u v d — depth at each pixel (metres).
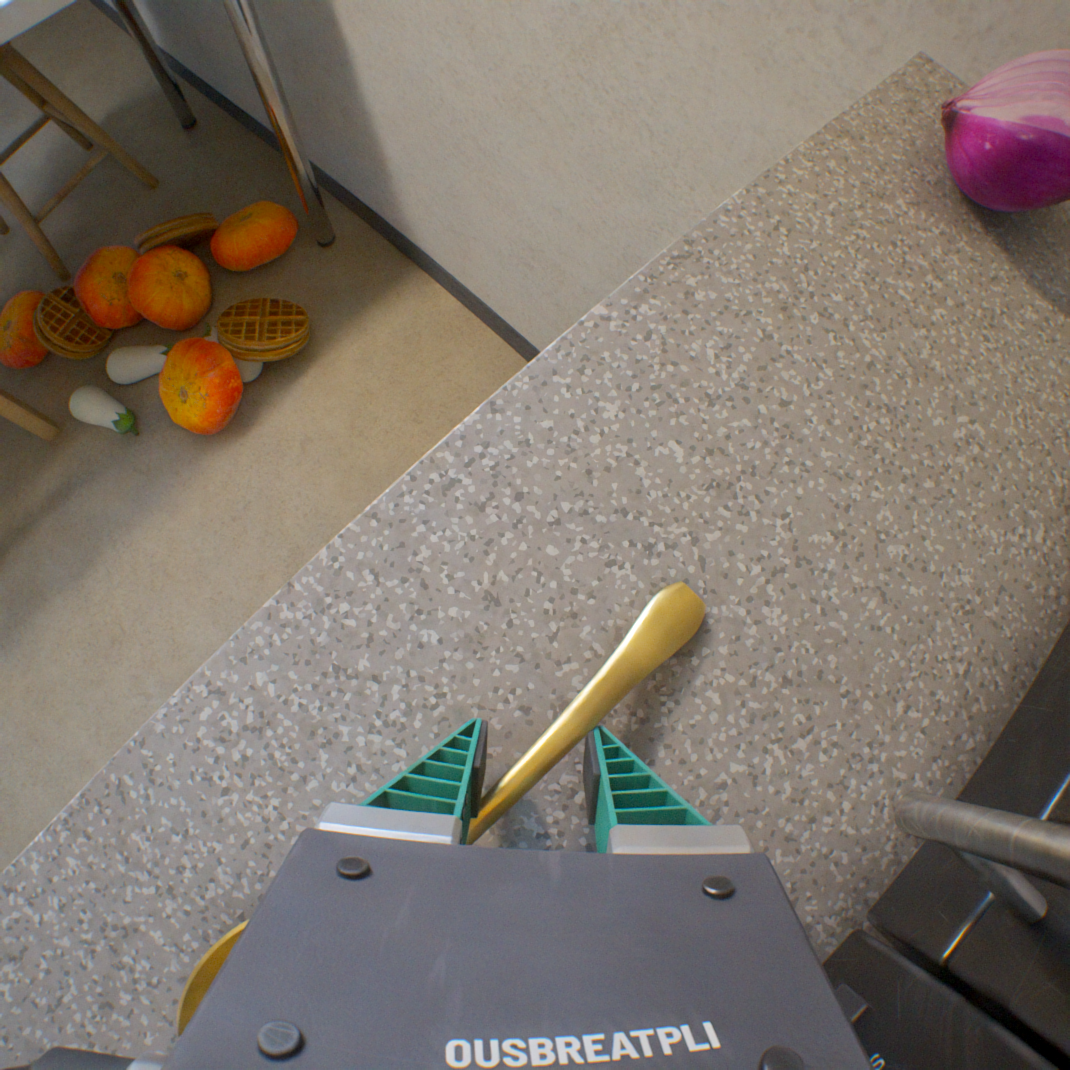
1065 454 0.248
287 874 0.112
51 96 1.021
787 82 0.408
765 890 0.113
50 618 1.118
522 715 0.222
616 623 0.229
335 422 1.209
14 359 1.146
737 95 0.453
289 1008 0.080
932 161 0.283
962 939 0.149
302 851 0.120
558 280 0.926
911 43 0.319
